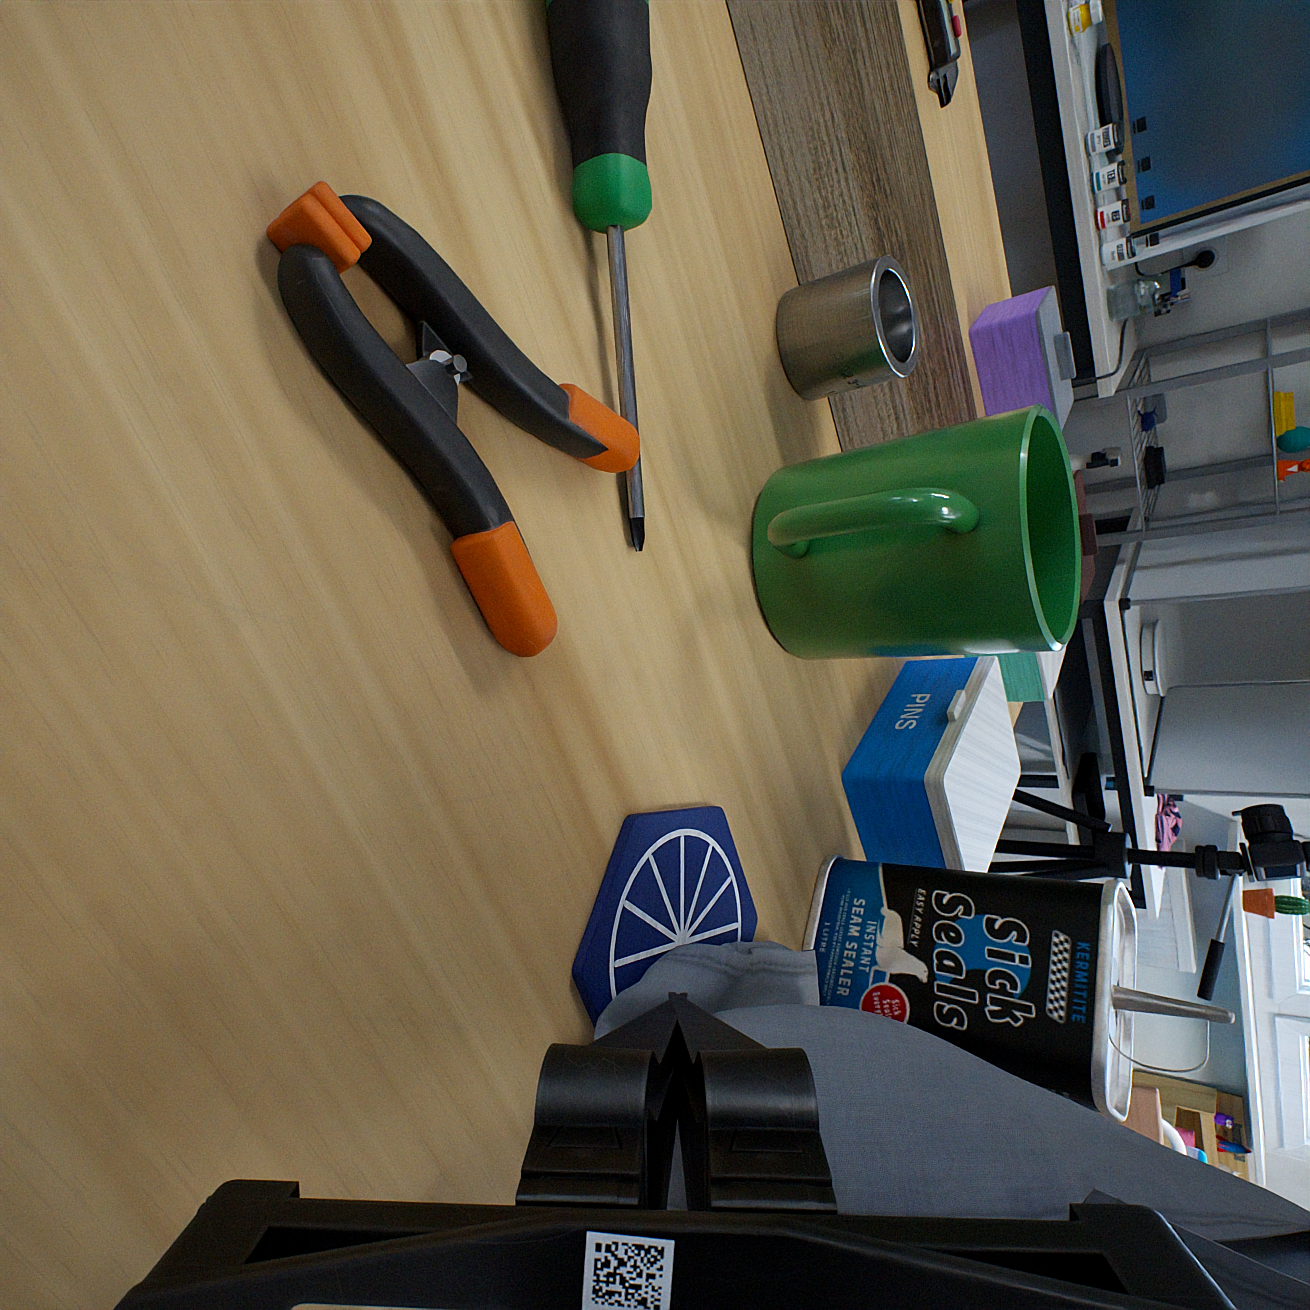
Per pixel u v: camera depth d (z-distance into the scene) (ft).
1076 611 0.987
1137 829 6.682
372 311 0.612
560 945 0.738
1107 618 6.004
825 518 0.827
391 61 0.633
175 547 0.497
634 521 0.824
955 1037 0.929
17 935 0.428
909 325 1.108
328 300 0.532
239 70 0.539
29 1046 0.430
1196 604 7.228
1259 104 5.313
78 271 0.462
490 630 0.689
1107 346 5.145
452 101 0.679
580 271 0.795
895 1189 0.686
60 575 0.450
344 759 0.580
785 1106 0.470
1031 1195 0.659
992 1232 0.393
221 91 0.530
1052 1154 0.684
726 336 0.997
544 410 0.681
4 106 0.438
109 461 0.471
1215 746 6.805
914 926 1.016
